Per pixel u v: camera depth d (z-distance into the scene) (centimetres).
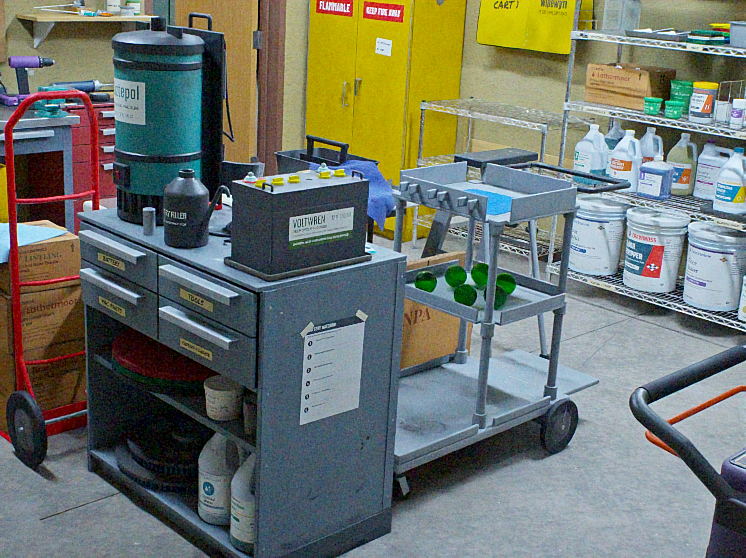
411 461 329.2
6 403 367.0
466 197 337.7
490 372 402.2
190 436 337.6
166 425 347.9
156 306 298.7
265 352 269.4
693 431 406.3
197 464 324.1
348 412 297.2
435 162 651.6
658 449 389.4
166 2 783.7
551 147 608.8
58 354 368.7
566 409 378.8
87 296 327.3
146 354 320.5
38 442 341.8
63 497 333.0
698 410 179.5
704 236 495.3
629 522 337.0
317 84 675.0
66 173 505.3
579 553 317.7
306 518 295.9
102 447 349.6
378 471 312.8
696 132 541.5
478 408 352.1
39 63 503.4
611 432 401.4
